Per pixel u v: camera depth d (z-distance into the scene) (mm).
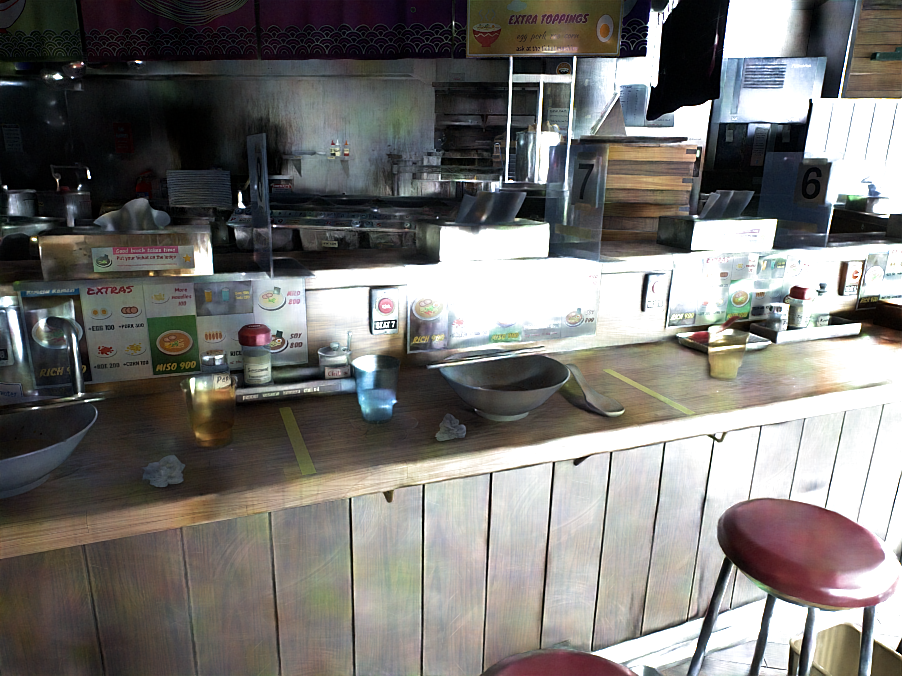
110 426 939
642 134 4697
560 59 4662
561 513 1398
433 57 2255
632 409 1043
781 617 1549
